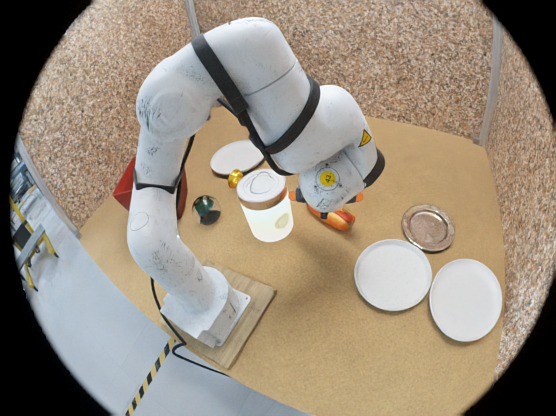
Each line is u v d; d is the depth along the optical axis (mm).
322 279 523
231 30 179
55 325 1195
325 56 897
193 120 212
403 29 668
